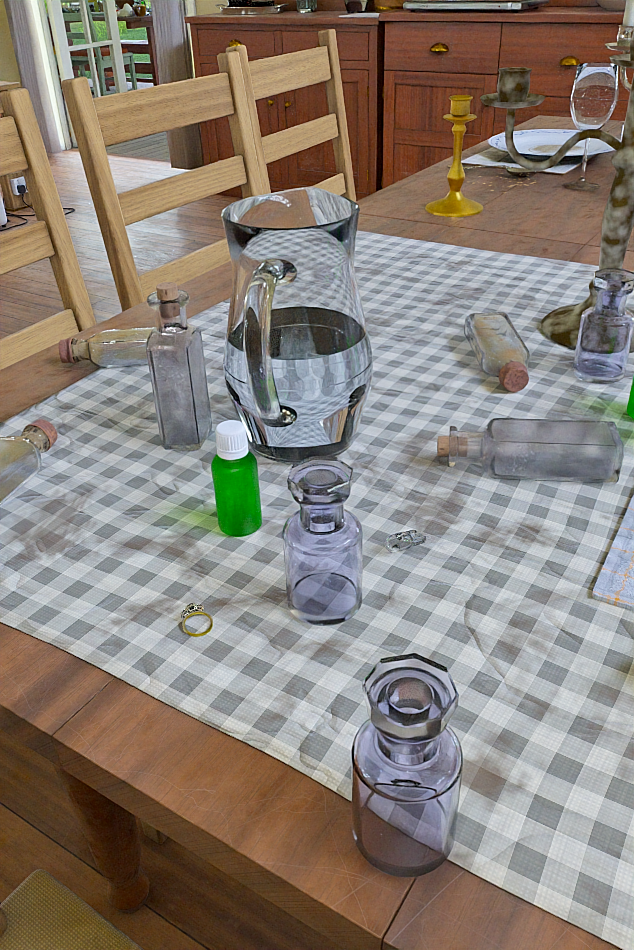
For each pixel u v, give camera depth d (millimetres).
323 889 366
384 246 1157
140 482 655
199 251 1546
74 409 764
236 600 531
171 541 587
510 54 3296
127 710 457
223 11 4096
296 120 4020
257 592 537
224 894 1133
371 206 1347
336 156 2044
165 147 5676
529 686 461
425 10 3544
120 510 622
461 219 1271
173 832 415
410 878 369
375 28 3575
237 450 553
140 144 5799
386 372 812
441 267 1074
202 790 411
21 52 5183
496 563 555
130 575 555
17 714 457
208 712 452
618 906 353
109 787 433
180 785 414
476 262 1086
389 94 3656
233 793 409
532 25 3200
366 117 3802
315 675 473
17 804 1265
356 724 442
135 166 5180
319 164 4070
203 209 4236
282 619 514
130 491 644
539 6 3380
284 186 4237
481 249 1137
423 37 3452
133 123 1363
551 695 455
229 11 4058
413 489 634
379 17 3488
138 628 511
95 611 525
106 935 643
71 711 457
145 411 757
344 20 3613
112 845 1011
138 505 627
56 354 877
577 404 743
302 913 377
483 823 389
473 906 357
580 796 400
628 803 396
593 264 1069
